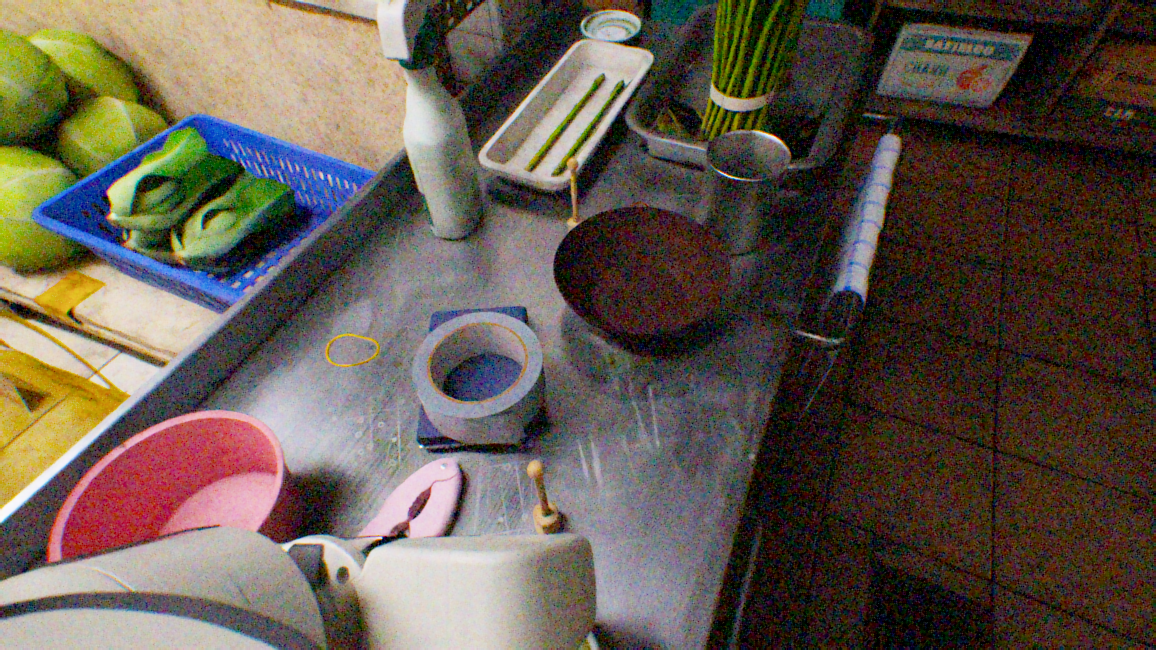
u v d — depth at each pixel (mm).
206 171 861
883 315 1614
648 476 516
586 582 254
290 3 817
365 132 940
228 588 180
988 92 1966
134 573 170
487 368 561
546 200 749
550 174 776
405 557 222
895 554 1235
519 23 2264
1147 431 1396
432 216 680
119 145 929
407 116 603
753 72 712
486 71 844
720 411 554
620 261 672
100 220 886
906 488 1319
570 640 236
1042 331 1569
